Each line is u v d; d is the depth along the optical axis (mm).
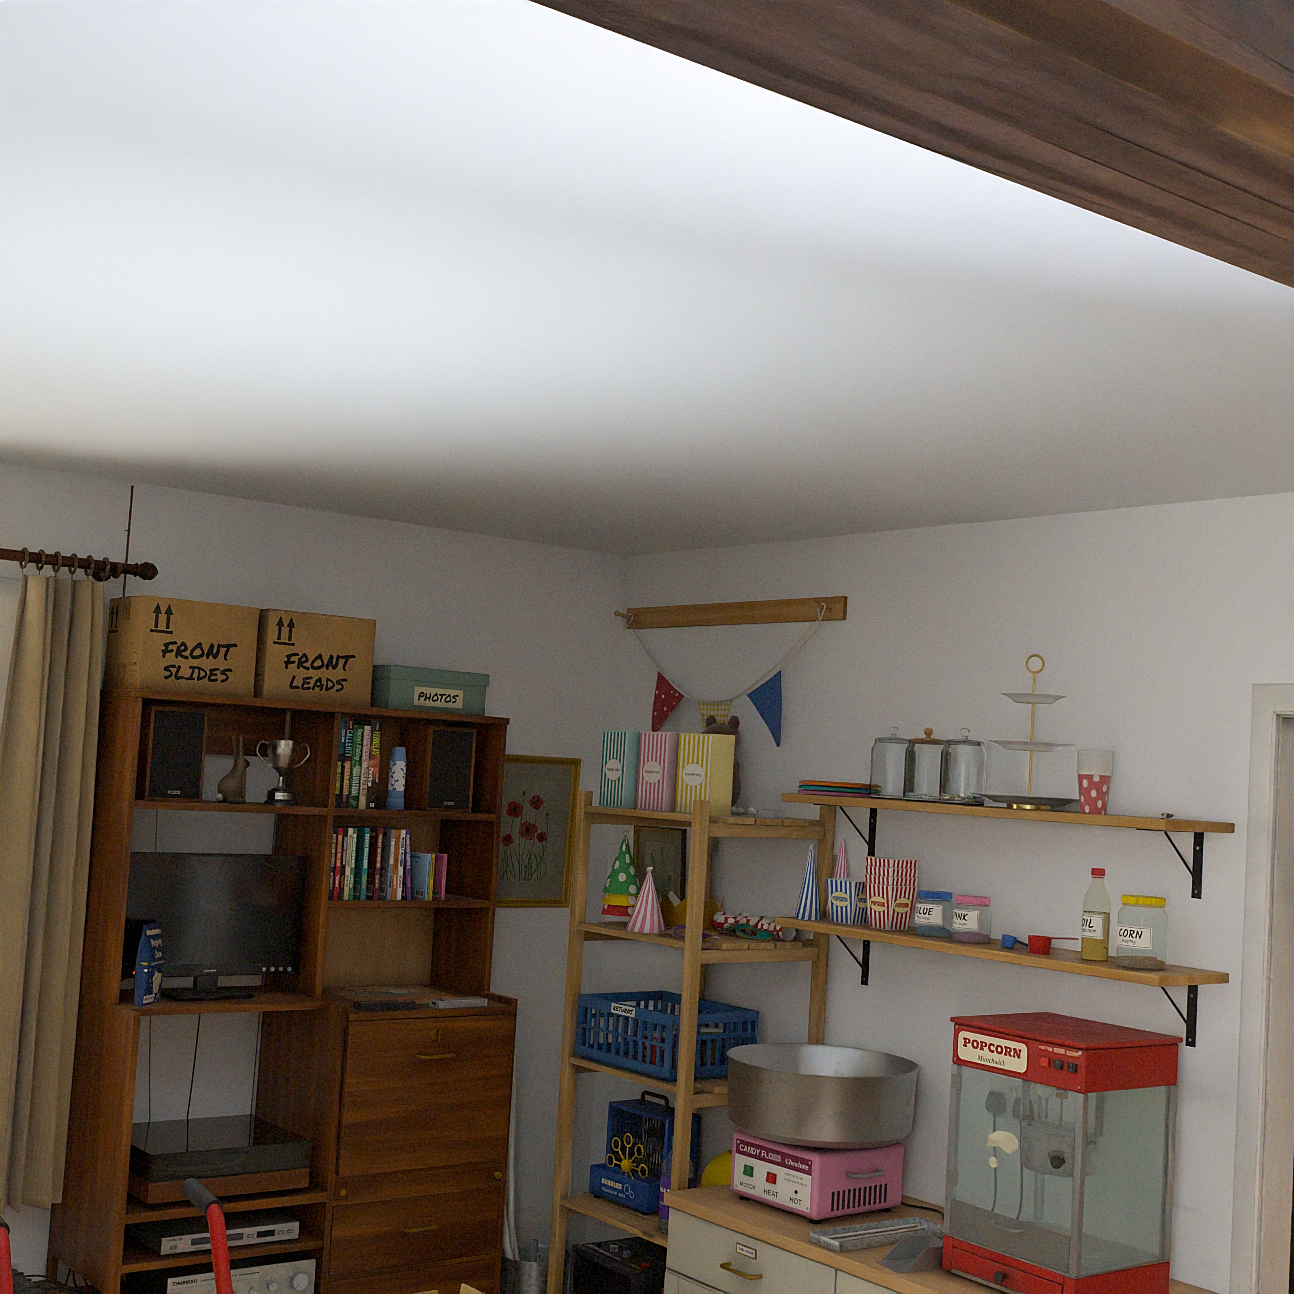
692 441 3580
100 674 4409
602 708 5539
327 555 4962
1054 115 1191
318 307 2669
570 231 2211
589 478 4122
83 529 4536
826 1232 3959
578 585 5491
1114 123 1200
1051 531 4253
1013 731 4291
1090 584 4146
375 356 2978
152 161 2036
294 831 4731
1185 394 2900
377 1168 4481
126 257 2452
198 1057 4700
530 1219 5339
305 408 3474
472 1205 4672
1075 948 4086
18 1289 4156
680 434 3513
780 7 1049
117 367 3190
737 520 4666
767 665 5028
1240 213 1365
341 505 4831
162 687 4353
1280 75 1189
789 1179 4133
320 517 4951
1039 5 1057
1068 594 4195
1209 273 2225
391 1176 4527
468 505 4685
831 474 3871
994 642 4364
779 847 4919
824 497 4195
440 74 1725
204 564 4737
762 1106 4120
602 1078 5465
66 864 4356
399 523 5106
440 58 1685
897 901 4329
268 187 2107
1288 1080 3710
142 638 4326
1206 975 3705
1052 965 3824
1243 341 2544
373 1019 4483
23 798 4284
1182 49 1127
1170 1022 3865
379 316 2702
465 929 4978
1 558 4292
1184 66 1139
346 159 1990
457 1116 4627
